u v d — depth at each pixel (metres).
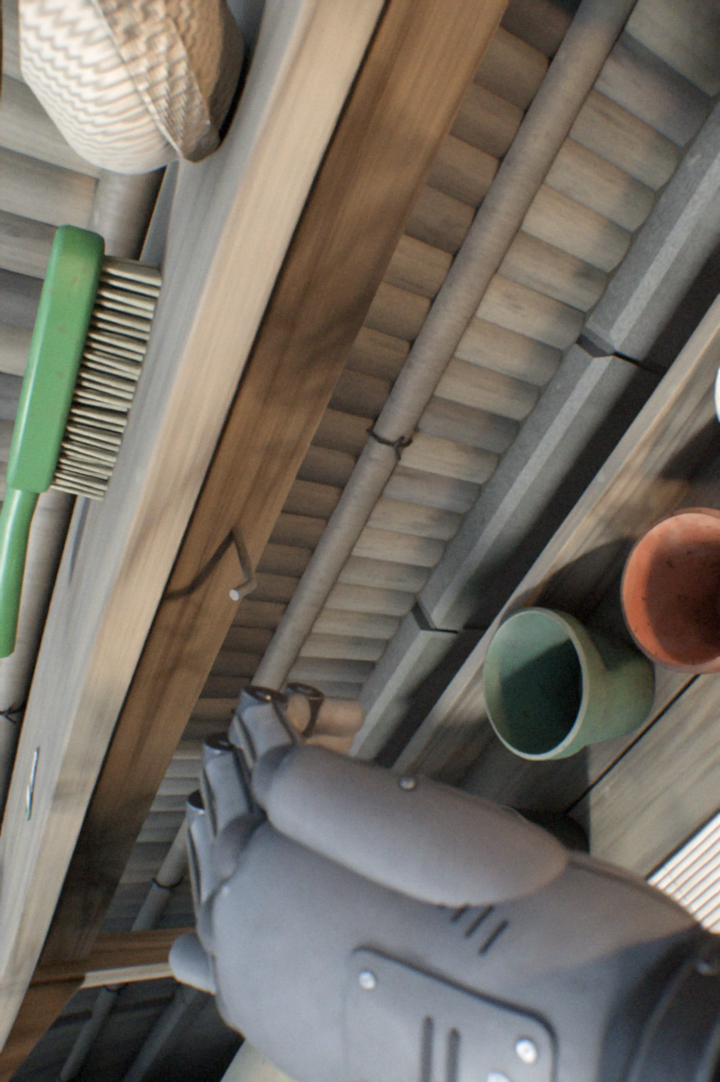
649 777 0.579
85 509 0.392
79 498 0.426
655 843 0.562
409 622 0.929
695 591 0.538
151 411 0.264
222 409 0.248
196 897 0.170
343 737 0.226
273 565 0.795
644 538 0.507
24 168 0.482
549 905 0.117
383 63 0.310
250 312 0.229
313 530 0.780
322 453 0.723
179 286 0.254
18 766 0.543
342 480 0.749
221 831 0.157
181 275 0.255
